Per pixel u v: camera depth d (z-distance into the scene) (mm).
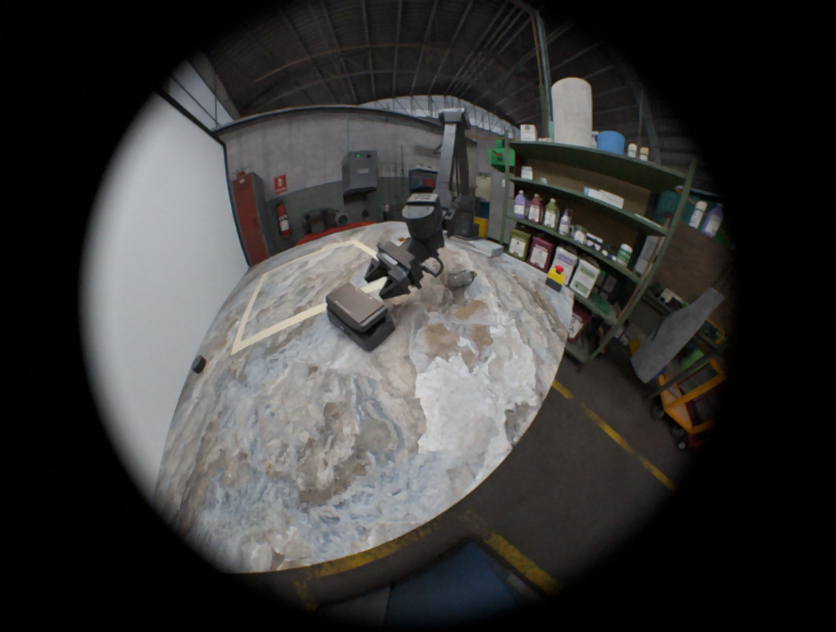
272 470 64
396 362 237
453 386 199
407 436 144
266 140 740
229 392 130
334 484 78
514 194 993
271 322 304
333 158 1583
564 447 333
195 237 185
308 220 1711
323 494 63
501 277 448
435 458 117
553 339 236
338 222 1915
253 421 111
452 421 156
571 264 704
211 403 90
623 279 420
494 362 223
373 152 1509
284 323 303
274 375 193
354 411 169
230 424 85
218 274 368
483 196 3243
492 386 189
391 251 280
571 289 760
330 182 1819
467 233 629
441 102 4477
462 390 192
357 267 521
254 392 153
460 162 414
